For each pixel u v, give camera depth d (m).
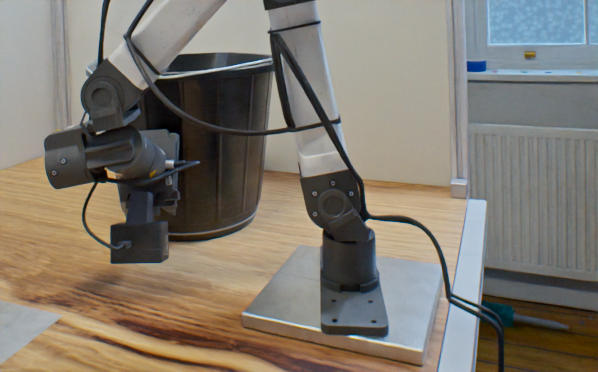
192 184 0.832
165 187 0.732
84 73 1.427
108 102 0.644
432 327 0.593
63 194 1.091
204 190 0.837
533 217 2.175
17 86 1.327
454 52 1.017
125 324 0.626
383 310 0.585
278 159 1.196
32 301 0.682
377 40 1.102
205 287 0.706
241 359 0.554
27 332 0.612
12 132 1.307
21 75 1.339
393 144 1.090
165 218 0.842
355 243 0.627
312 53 0.639
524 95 2.264
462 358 0.540
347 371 0.527
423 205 0.957
